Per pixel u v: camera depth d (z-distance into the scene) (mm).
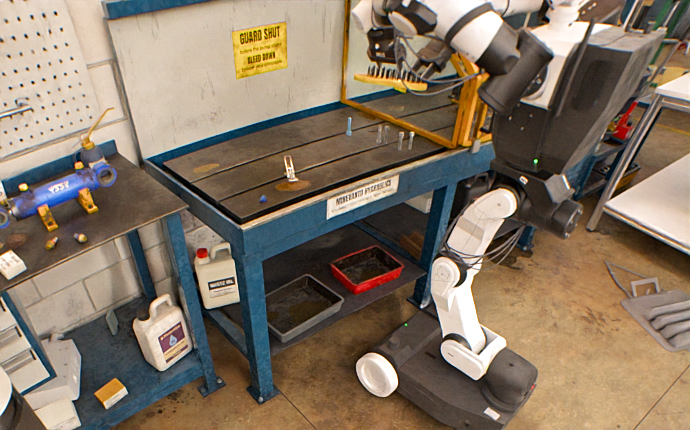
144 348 1823
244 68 1653
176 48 1460
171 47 1448
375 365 1906
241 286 1567
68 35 1296
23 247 1263
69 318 2046
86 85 1418
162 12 1360
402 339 1979
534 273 2568
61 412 1698
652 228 2512
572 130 992
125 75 1425
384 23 1056
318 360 2174
